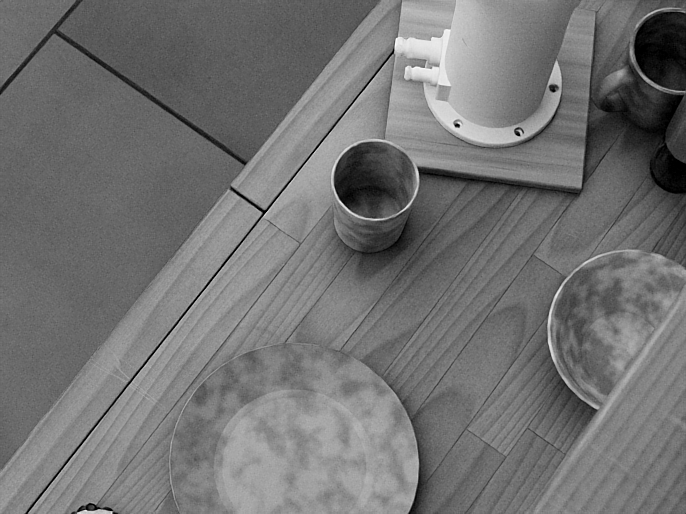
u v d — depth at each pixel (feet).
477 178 5.367
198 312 5.218
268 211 5.324
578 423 5.158
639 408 2.429
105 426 5.100
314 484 5.052
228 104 8.666
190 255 5.271
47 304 8.314
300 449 5.082
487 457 5.116
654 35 5.378
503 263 5.303
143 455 5.078
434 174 5.383
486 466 5.108
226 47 8.761
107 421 5.104
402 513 4.987
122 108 8.638
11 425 8.126
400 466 5.044
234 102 8.670
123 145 8.578
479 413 5.156
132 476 5.057
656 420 2.425
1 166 8.520
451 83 5.260
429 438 5.127
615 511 2.383
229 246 5.285
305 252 5.289
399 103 5.406
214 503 5.011
